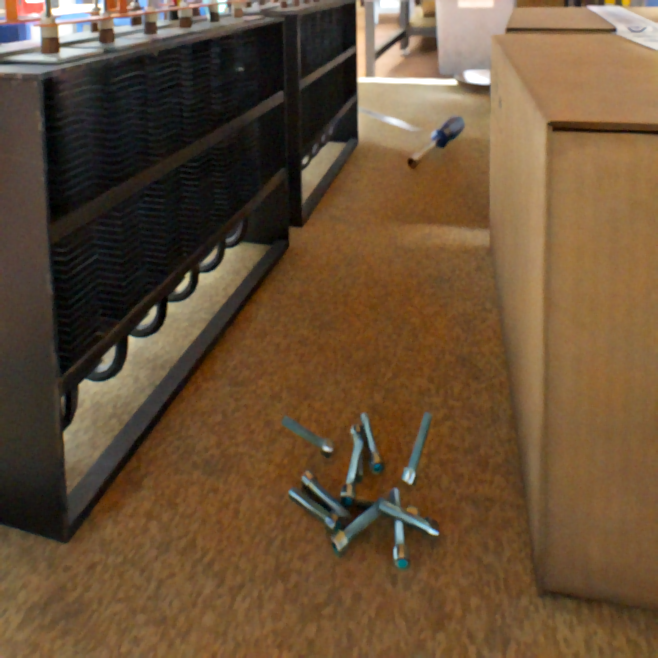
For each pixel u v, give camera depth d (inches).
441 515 13.81
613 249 10.96
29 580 12.52
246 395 17.88
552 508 11.66
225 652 11.11
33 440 13.28
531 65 17.44
